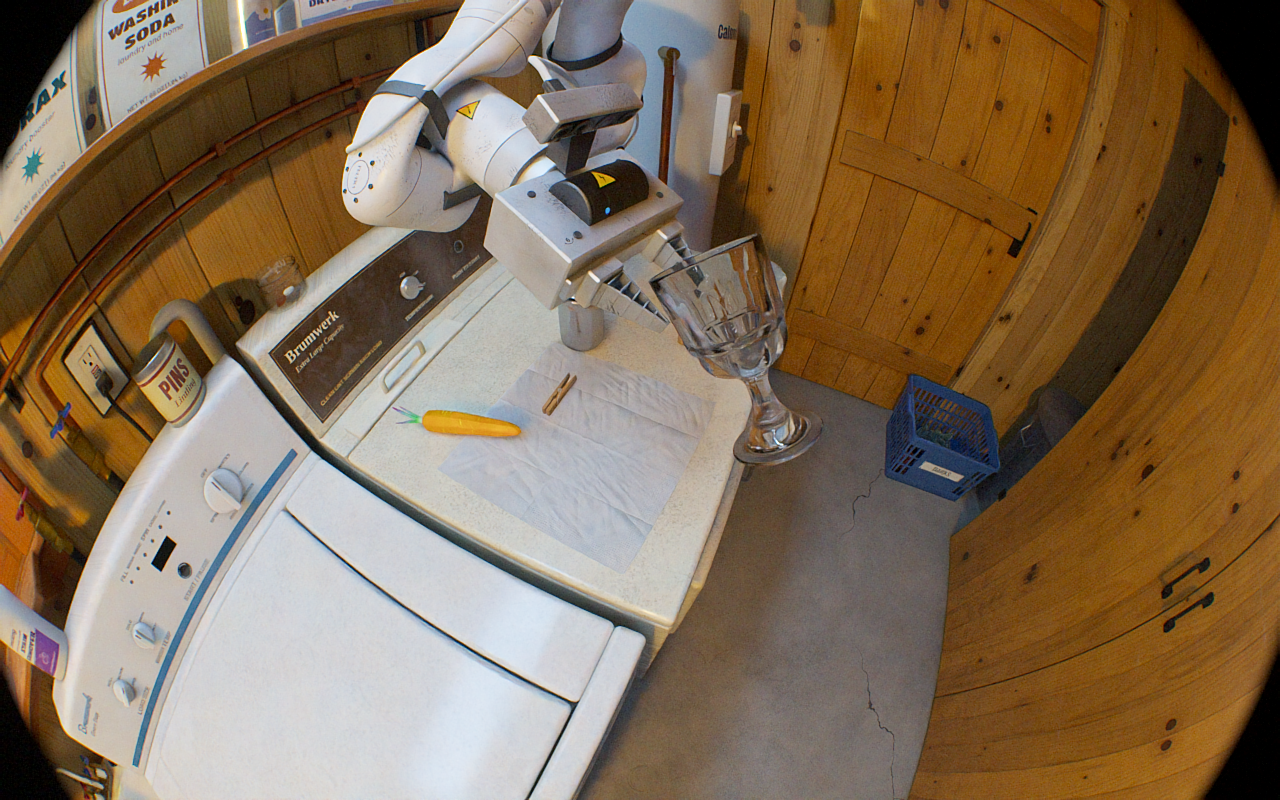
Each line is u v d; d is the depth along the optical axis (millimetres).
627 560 441
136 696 175
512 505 476
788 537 1414
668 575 433
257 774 220
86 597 150
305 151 495
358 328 552
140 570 242
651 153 862
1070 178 692
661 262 328
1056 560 721
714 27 652
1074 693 441
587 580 427
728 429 554
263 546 405
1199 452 282
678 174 921
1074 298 951
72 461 203
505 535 454
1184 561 264
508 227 259
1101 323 924
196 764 186
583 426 550
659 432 545
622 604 415
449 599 403
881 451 1649
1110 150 523
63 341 157
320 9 272
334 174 578
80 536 210
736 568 1345
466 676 350
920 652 1118
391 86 220
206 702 252
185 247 353
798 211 1298
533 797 283
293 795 221
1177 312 366
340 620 367
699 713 1051
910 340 1494
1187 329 333
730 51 740
